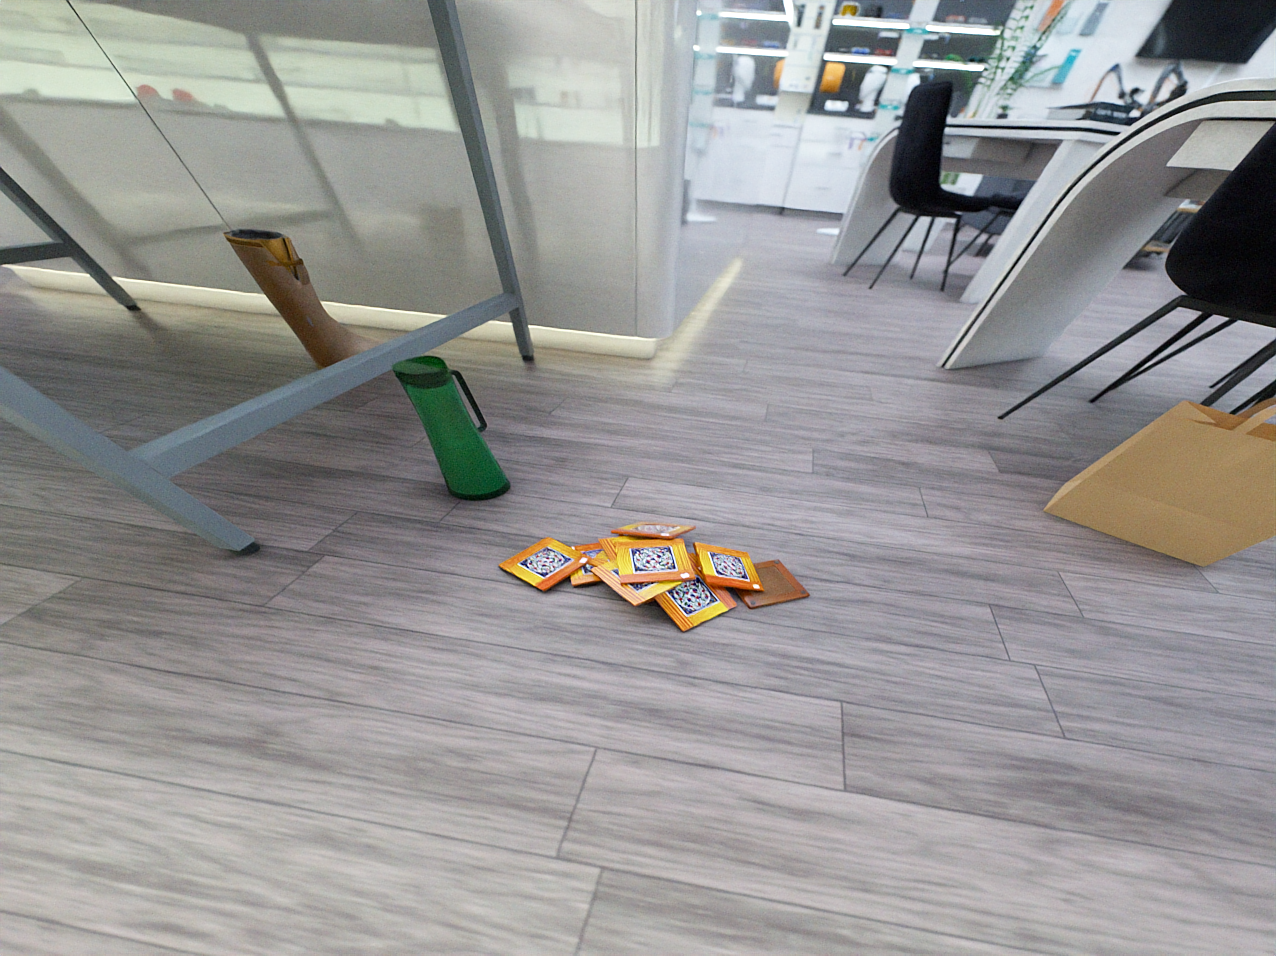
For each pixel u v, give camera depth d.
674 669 0.605
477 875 0.425
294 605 0.643
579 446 1.020
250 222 1.223
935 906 0.430
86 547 0.699
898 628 0.683
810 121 4.189
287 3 0.846
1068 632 0.699
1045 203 1.965
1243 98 0.866
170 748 0.491
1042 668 0.645
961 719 0.577
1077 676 0.638
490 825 0.456
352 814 0.456
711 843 0.457
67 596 0.629
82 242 1.360
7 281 1.617
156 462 0.559
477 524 0.798
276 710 0.529
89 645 0.576
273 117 1.006
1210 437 0.728
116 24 0.911
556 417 1.116
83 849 0.421
